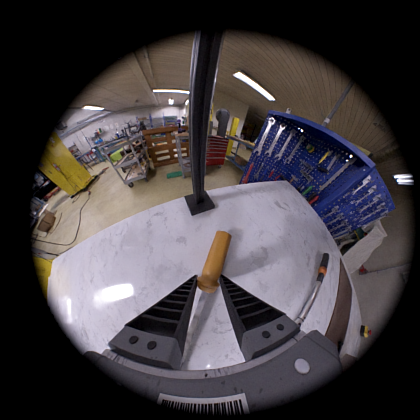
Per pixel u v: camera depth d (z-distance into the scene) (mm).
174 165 1822
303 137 366
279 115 326
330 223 354
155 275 98
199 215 175
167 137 1263
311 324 72
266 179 900
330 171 288
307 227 250
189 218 166
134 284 78
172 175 1481
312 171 431
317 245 215
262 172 847
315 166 395
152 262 107
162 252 121
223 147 1555
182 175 1621
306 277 143
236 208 208
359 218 181
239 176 2062
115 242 97
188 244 139
